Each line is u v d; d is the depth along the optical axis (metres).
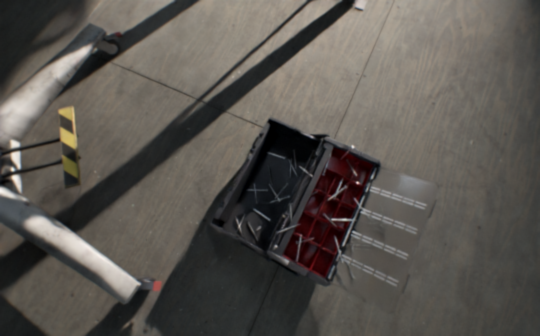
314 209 0.828
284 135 1.000
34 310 0.883
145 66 1.113
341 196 0.824
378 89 1.084
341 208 0.828
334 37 1.147
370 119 1.052
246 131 1.040
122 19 1.172
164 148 1.023
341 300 0.889
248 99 1.074
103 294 0.895
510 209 0.963
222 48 1.134
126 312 0.881
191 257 0.924
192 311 0.882
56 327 0.870
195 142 1.029
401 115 1.056
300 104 1.068
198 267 0.915
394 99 1.073
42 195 0.978
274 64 1.114
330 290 0.897
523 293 0.894
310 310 0.882
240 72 1.105
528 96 1.076
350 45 1.137
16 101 0.869
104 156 1.015
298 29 1.157
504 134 1.035
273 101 1.072
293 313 0.880
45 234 0.779
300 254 0.795
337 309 0.882
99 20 1.171
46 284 0.903
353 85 1.089
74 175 0.816
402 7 1.186
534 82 1.091
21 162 1.010
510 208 0.964
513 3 1.190
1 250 0.931
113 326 0.871
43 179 0.993
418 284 0.901
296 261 0.791
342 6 1.187
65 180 0.813
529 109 1.061
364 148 1.022
